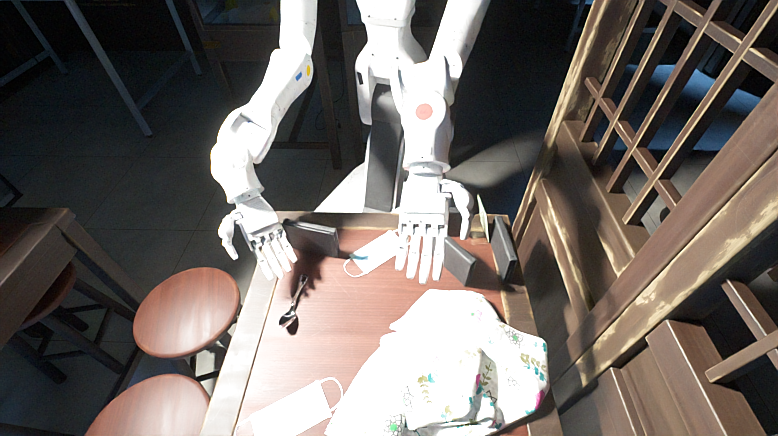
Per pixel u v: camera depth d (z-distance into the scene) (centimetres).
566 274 81.5
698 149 233.7
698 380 45.2
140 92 285.6
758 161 37.3
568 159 81.4
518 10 406.7
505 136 244.0
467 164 224.2
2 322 83.9
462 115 261.7
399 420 59.6
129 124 255.3
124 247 181.2
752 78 297.8
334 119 196.7
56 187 211.3
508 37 355.9
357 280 82.2
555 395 84.8
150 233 187.4
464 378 62.8
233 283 114.5
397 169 127.2
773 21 38.5
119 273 116.8
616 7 67.0
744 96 278.4
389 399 62.0
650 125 57.2
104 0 284.8
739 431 41.4
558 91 284.5
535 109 266.8
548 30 367.5
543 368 67.6
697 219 44.8
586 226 76.1
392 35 99.2
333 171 220.2
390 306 77.8
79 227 102.1
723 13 45.2
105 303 137.6
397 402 61.6
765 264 41.1
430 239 57.4
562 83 293.1
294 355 70.7
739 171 39.3
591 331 69.3
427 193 57.7
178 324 105.1
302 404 64.6
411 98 57.6
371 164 128.5
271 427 62.2
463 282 80.5
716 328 151.3
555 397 84.8
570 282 79.5
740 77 43.1
